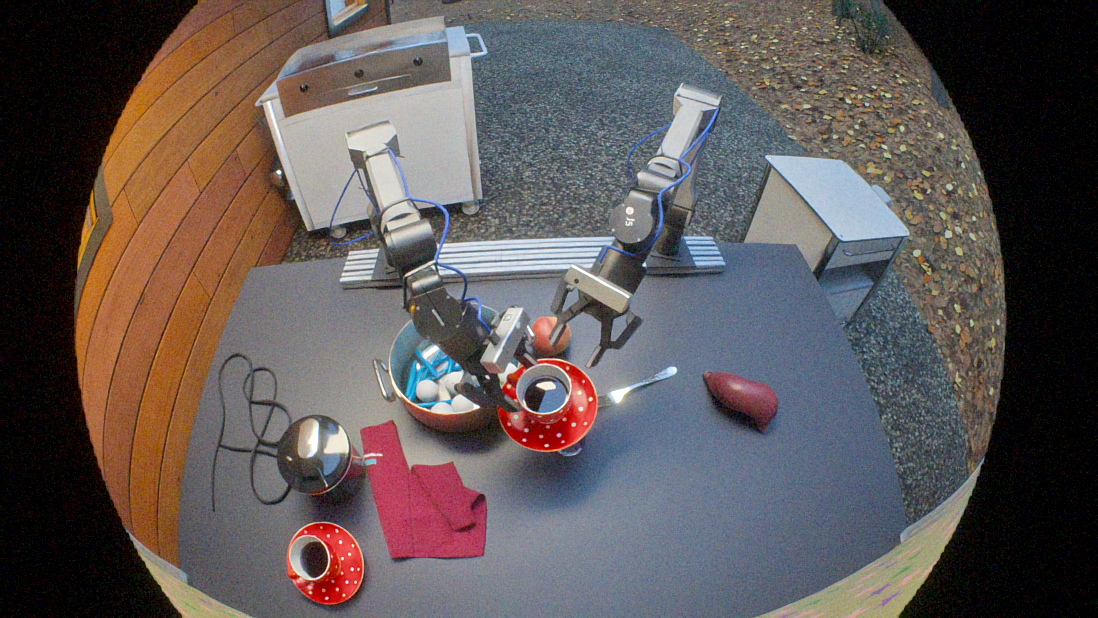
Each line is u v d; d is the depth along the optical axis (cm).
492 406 58.8
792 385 84.3
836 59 365.4
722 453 75.4
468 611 57.9
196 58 105.3
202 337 141.1
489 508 69.6
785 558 60.9
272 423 77.5
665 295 100.2
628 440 77.7
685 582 60.4
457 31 184.9
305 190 193.8
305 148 176.3
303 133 170.0
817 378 85.1
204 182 138.0
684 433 78.3
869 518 62.7
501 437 78.1
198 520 60.9
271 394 81.8
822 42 398.3
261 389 82.4
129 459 79.9
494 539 66.1
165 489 98.4
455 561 63.4
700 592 59.0
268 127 171.5
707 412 81.0
